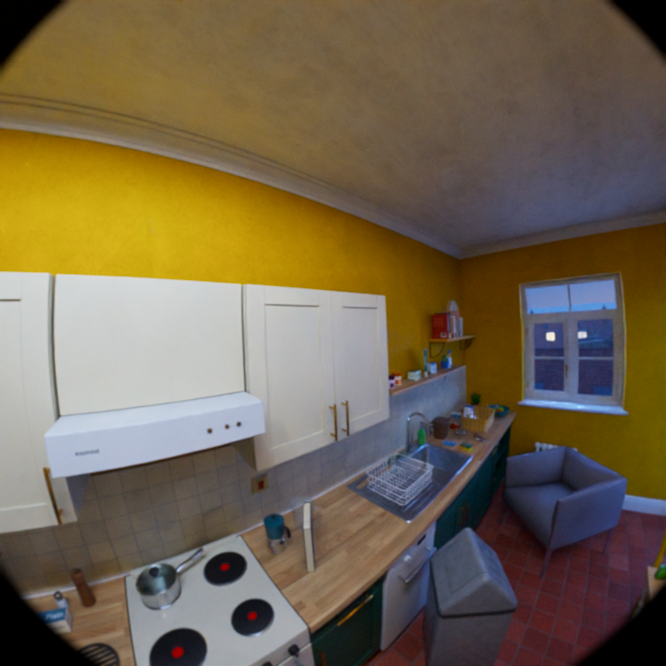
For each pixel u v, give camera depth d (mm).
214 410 646
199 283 778
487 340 2753
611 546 1223
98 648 361
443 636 762
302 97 823
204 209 1062
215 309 811
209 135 968
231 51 595
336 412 1061
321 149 1149
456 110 874
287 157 1195
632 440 1597
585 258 1969
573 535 1196
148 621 523
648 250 1534
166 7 407
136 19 412
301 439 984
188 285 755
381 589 901
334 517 1196
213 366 796
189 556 849
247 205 1206
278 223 1324
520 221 1993
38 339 462
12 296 420
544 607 984
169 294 715
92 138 721
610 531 1191
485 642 720
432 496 1305
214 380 795
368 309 1307
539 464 1778
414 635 1023
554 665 611
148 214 902
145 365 658
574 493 1253
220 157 1077
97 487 703
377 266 1873
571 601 948
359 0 466
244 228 1193
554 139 948
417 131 1020
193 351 756
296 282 1387
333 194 1545
